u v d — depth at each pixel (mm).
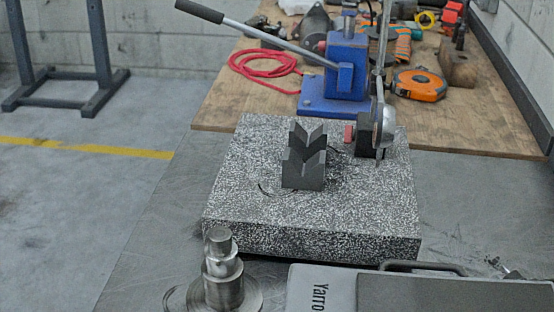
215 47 3130
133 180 2342
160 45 3171
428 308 519
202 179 858
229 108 1072
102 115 2867
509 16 1244
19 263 1849
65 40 3233
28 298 1702
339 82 1021
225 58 3164
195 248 717
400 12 1553
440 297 532
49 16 3144
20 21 2850
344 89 1028
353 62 1018
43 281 1780
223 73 1223
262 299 623
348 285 566
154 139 2652
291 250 688
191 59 3199
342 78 1015
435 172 886
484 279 570
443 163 911
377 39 1163
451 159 923
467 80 1175
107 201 2204
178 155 918
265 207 696
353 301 546
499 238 738
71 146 2582
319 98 1079
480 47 1440
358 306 524
